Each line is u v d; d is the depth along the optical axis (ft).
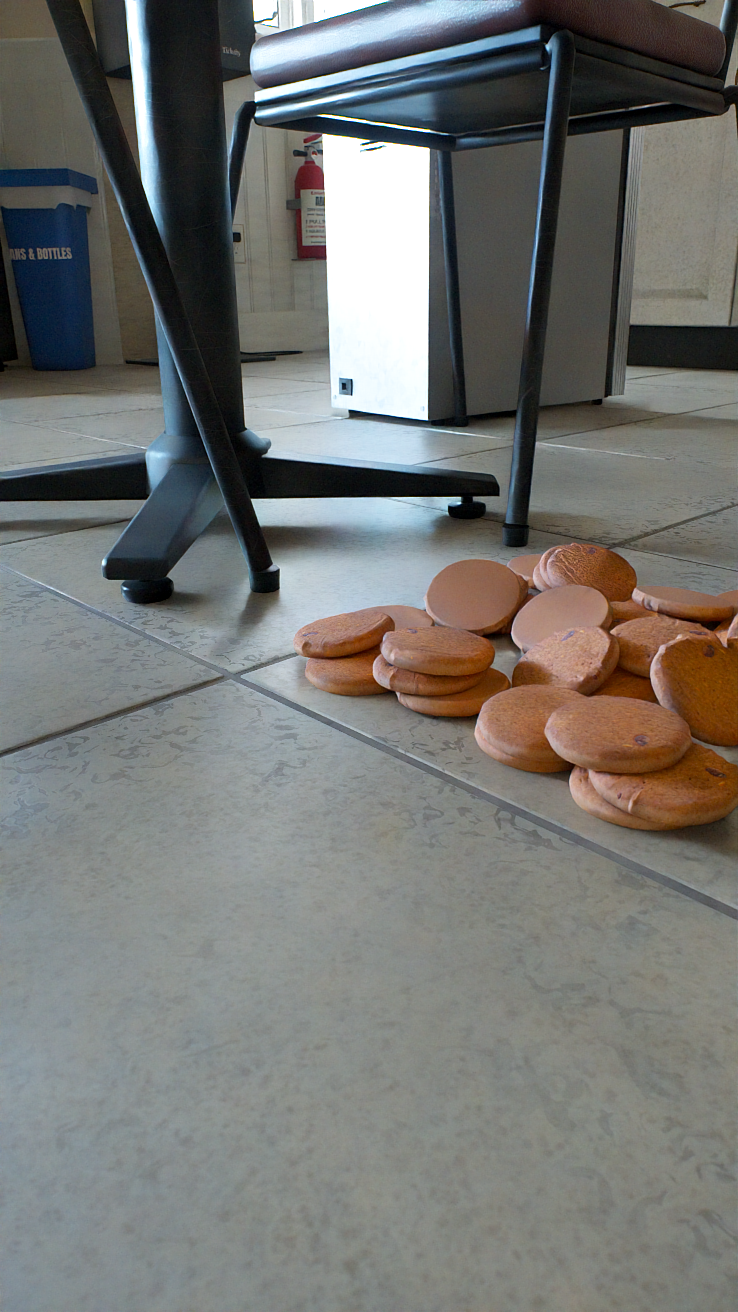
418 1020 0.936
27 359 9.466
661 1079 0.861
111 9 8.191
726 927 1.063
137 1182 0.770
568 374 5.344
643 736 1.284
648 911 1.092
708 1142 0.798
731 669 1.524
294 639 1.821
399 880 1.157
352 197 4.848
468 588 1.966
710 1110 0.828
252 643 1.942
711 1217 0.734
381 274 4.810
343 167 4.849
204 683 1.754
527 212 4.821
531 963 1.011
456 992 0.972
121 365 9.298
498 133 3.882
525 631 1.849
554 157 2.483
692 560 2.466
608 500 3.150
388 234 4.698
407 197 4.530
